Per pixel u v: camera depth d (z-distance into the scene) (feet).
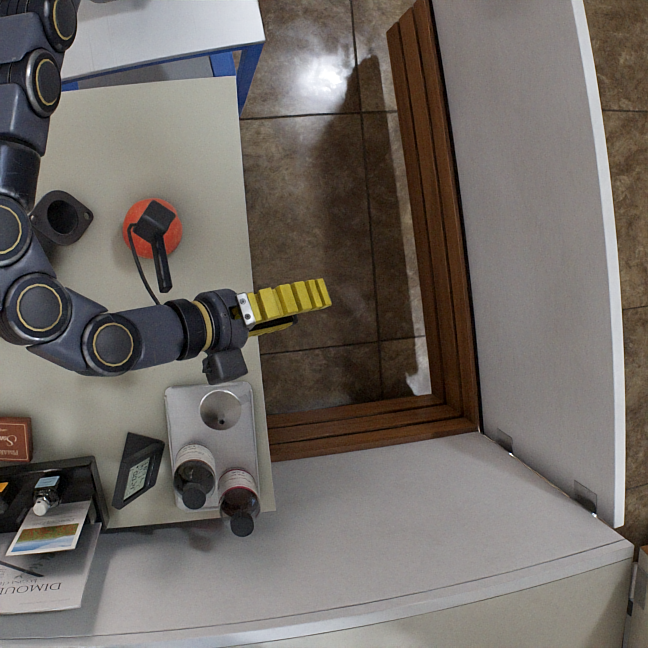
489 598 2.538
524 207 3.460
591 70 2.652
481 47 3.600
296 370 5.727
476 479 3.679
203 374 3.090
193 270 3.036
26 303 1.232
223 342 1.562
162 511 3.116
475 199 4.101
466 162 4.141
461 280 4.412
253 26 3.101
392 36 4.951
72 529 2.599
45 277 1.274
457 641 2.532
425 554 2.874
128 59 3.011
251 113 5.447
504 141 3.556
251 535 3.221
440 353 5.115
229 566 2.904
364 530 3.186
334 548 3.021
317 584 2.696
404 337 5.876
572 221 2.991
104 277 2.965
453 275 4.549
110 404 3.024
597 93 2.667
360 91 5.591
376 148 5.664
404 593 2.558
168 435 3.042
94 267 2.952
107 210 2.938
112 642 2.284
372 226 5.724
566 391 3.277
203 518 3.156
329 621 2.414
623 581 2.665
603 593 2.650
